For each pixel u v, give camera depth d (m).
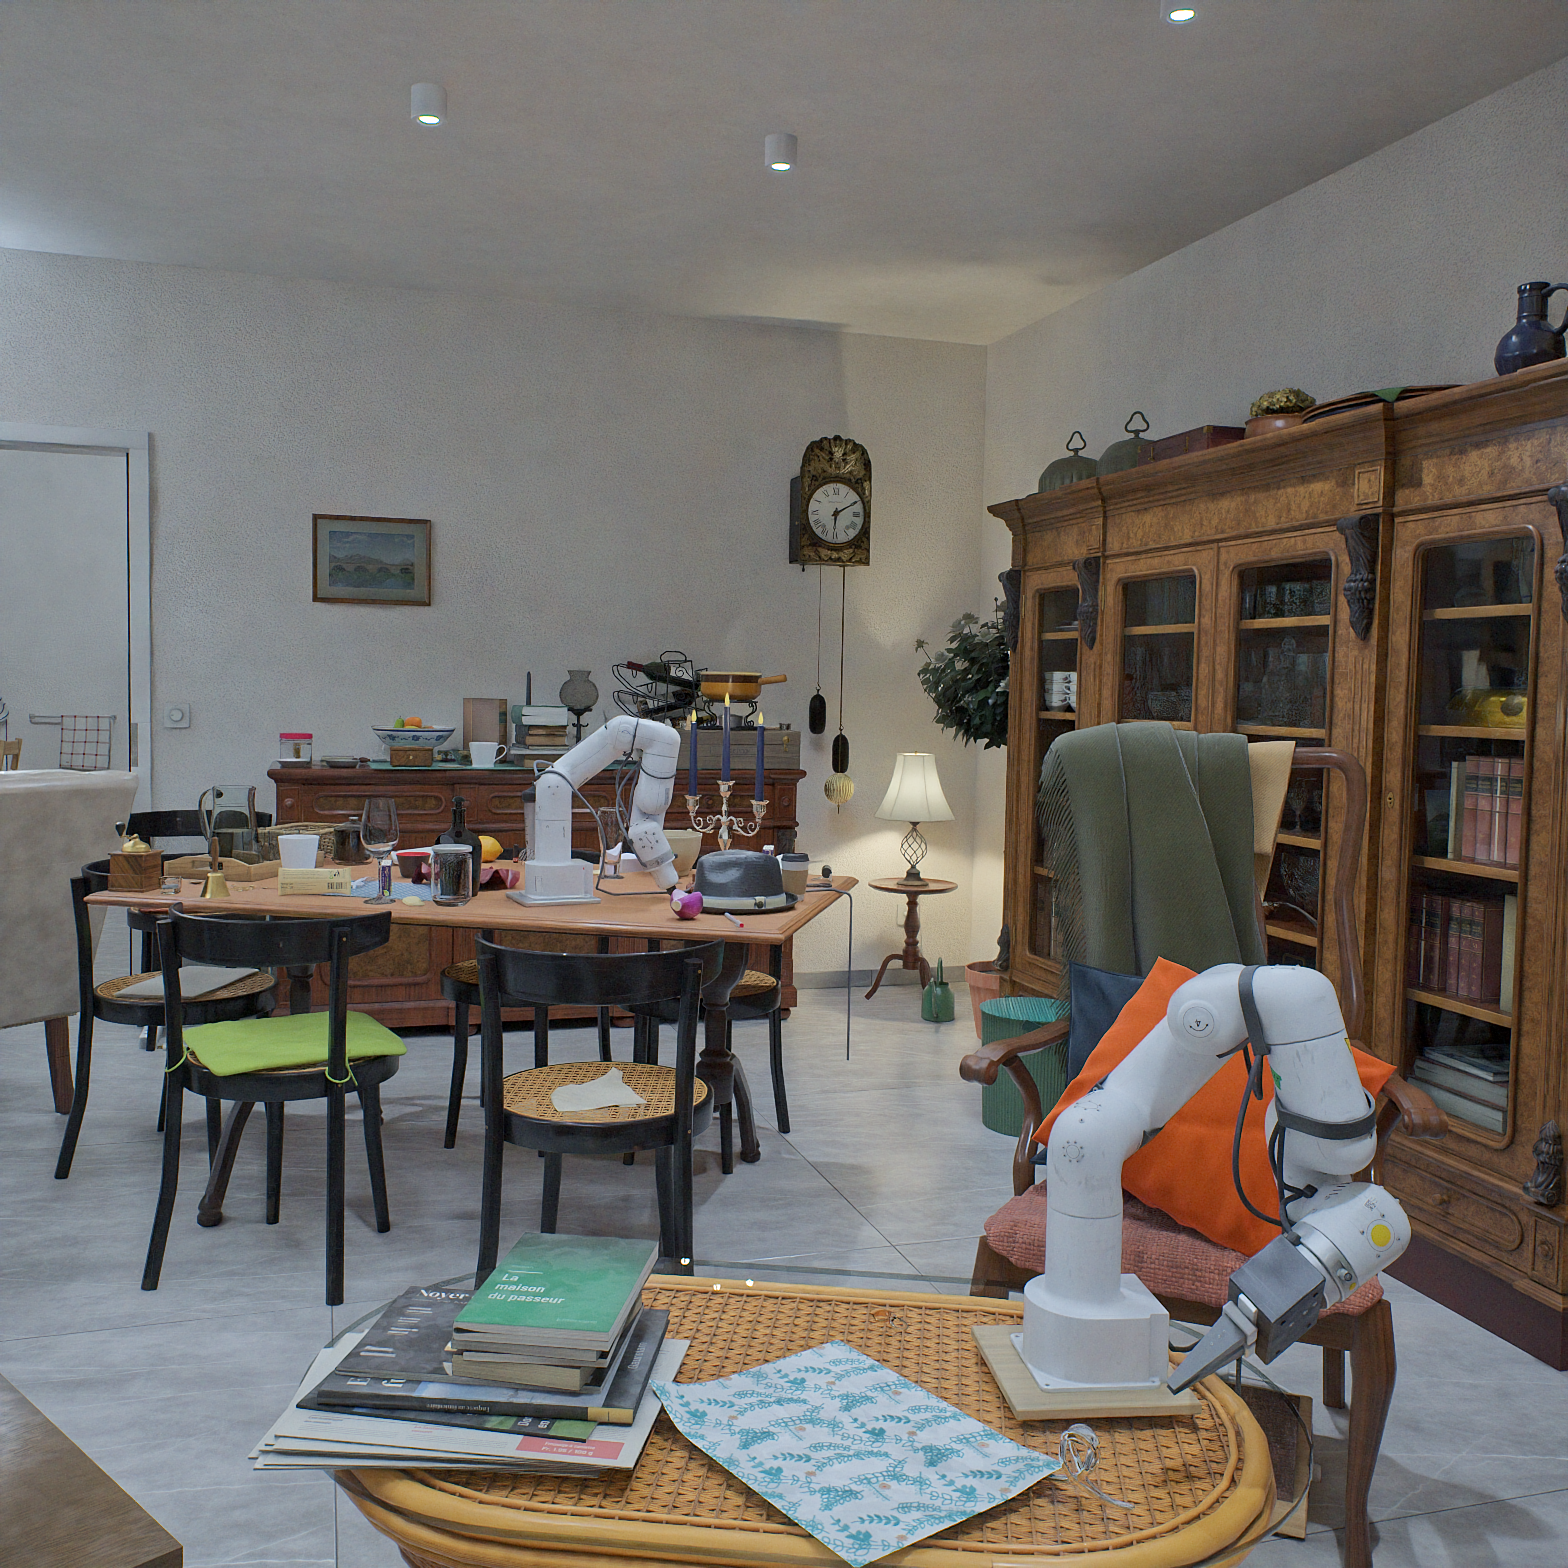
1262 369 4.341
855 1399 1.528
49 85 3.625
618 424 5.678
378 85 3.572
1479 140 3.541
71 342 5.094
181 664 5.261
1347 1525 2.070
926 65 3.391
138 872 3.307
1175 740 2.613
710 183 4.212
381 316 5.393
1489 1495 2.321
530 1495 1.365
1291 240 4.215
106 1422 2.460
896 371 6.007
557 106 3.675
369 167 4.143
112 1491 1.455
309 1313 2.887
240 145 3.997
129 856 3.307
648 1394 1.500
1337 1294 1.401
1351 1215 1.413
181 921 2.953
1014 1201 2.322
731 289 5.330
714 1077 3.407
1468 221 3.572
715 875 3.184
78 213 4.624
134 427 5.169
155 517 5.206
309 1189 3.582
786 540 5.909
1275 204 4.286
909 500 6.058
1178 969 2.419
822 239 4.715
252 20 3.238
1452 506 3.002
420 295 5.430
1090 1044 2.494
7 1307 2.897
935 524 6.099
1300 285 4.176
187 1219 3.373
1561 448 2.742
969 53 3.324
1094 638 4.311
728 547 5.839
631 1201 3.537
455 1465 1.376
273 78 3.546
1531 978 2.806
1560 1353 2.750
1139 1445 1.480
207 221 4.671
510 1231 3.331
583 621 5.683
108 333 5.127
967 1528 1.330
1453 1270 3.005
